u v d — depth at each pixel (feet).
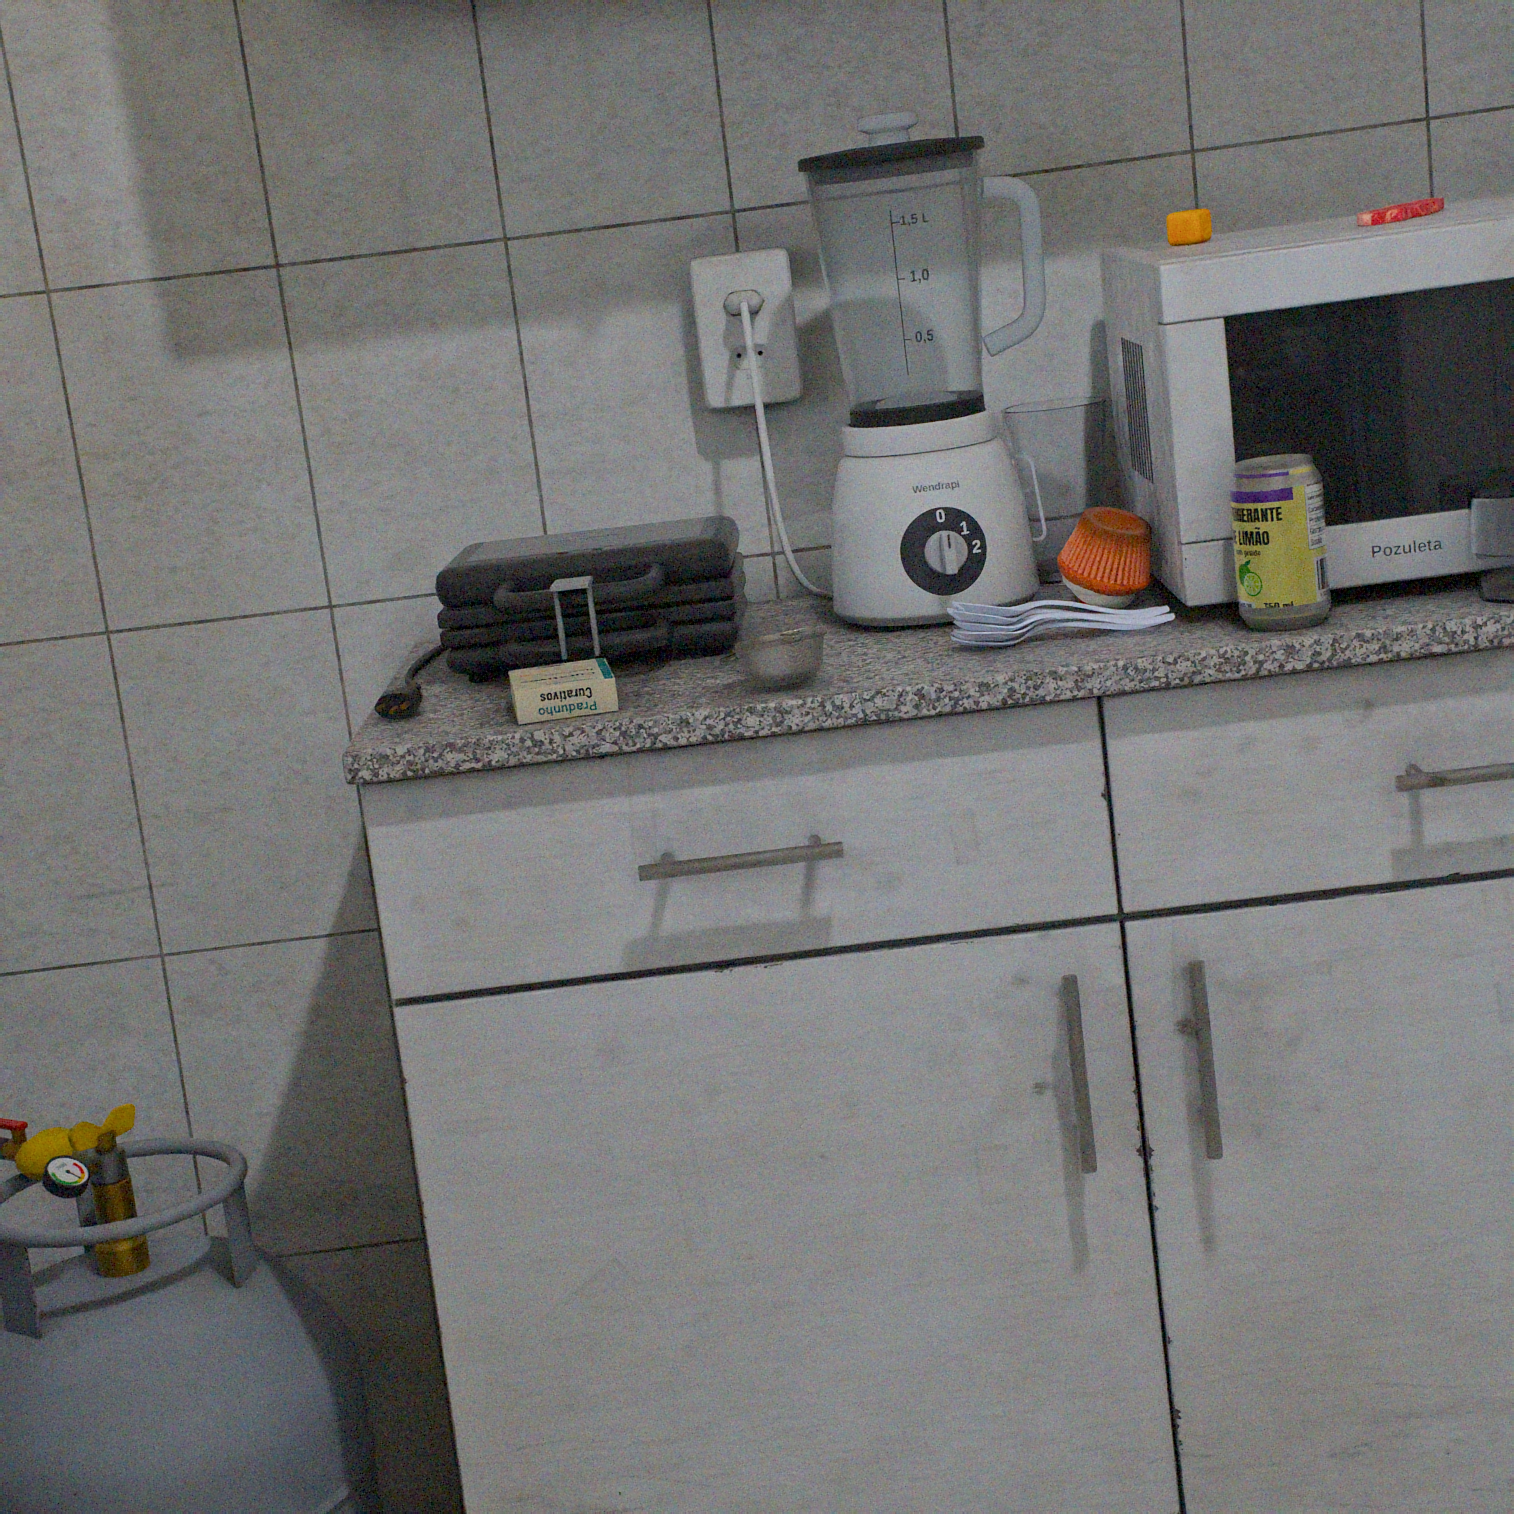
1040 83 8.152
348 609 8.445
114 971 8.663
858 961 7.014
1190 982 6.892
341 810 8.566
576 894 6.979
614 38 8.125
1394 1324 7.202
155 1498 7.464
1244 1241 7.159
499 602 7.334
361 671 8.482
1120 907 7.046
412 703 7.182
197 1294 7.777
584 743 6.827
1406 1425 7.255
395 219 8.222
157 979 8.668
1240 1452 7.269
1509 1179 7.127
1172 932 7.001
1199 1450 7.268
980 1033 7.051
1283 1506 7.298
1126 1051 7.061
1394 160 8.198
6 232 8.230
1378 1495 7.292
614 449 8.353
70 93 8.154
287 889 8.614
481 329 8.284
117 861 8.595
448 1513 9.013
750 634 7.827
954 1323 7.201
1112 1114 7.093
